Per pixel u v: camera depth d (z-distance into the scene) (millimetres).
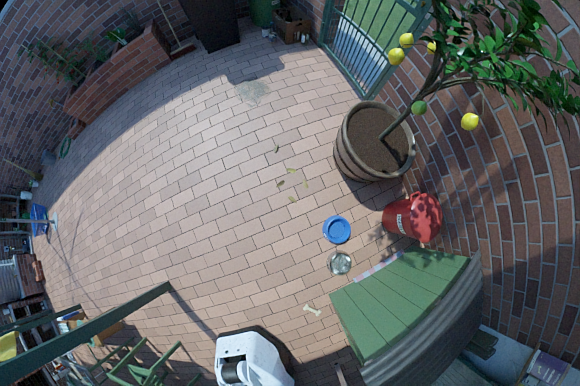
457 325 480
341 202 1257
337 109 1346
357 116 946
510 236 409
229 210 1244
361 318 729
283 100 1350
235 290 1175
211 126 1320
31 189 1230
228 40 1355
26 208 1175
